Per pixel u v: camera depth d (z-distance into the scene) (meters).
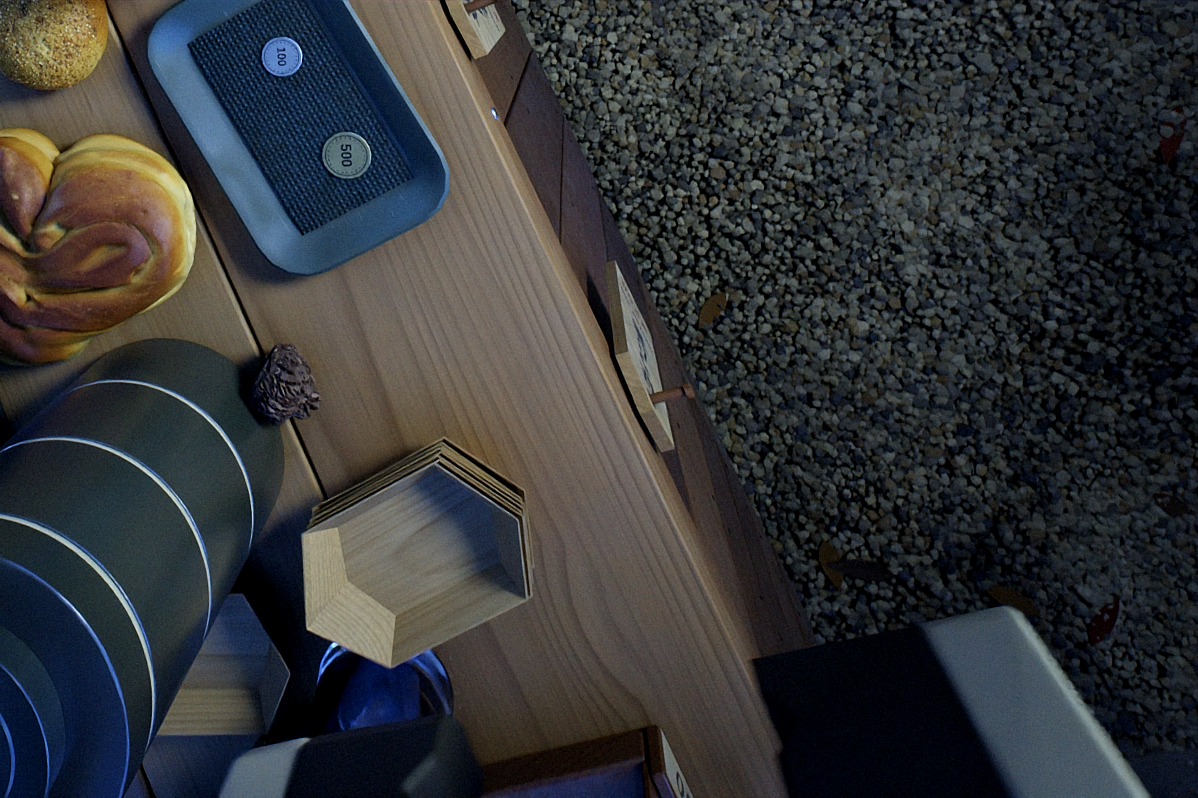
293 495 0.589
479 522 0.540
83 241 0.554
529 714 0.566
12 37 0.573
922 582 1.323
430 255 0.565
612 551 0.552
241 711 0.591
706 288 1.359
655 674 0.550
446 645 0.574
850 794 0.052
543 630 0.562
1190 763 1.270
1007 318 1.291
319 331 0.581
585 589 0.556
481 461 0.540
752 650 0.631
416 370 0.570
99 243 0.553
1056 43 1.266
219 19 0.580
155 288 0.561
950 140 1.295
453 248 0.562
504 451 0.562
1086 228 1.267
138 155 0.569
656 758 0.526
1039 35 1.279
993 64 1.286
